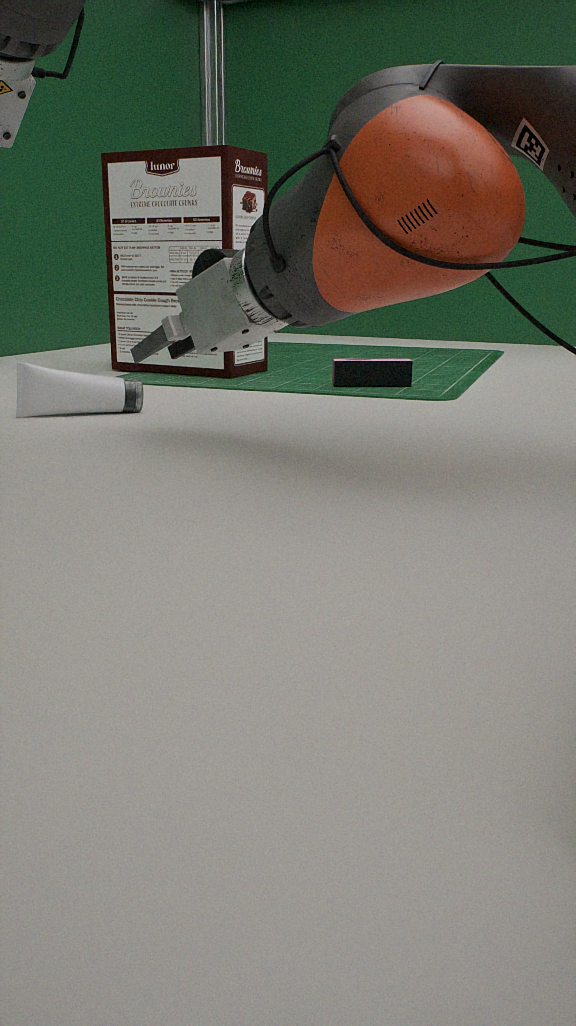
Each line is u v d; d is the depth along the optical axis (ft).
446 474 2.074
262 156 3.654
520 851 0.748
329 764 0.876
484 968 0.624
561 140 1.930
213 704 0.994
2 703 0.994
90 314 5.123
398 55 5.299
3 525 1.659
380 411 2.940
